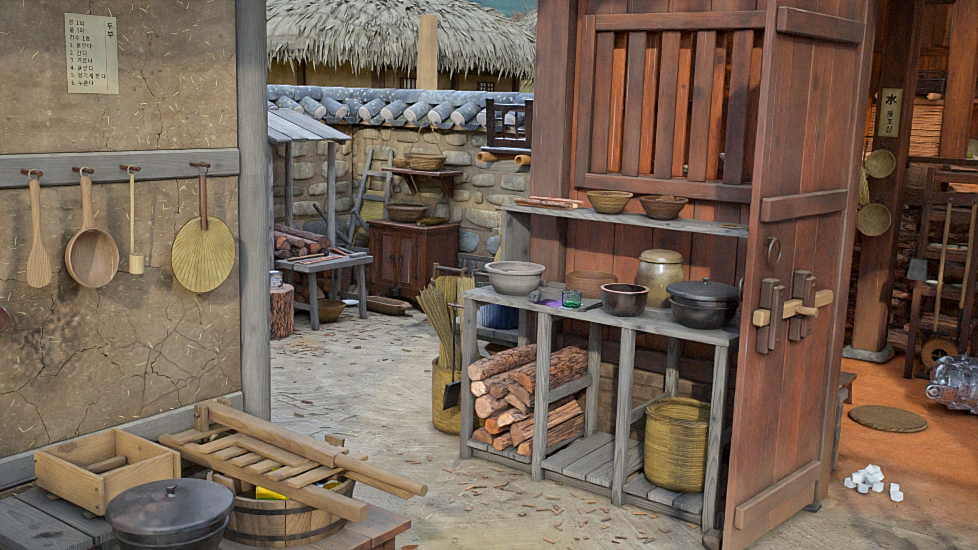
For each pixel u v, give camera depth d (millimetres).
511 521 3747
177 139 3018
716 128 4202
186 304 3130
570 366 4337
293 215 7603
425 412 4997
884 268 6176
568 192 4581
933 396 5153
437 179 7293
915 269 5681
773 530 3744
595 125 4435
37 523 2501
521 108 4736
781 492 3605
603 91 4388
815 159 3482
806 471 3762
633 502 3929
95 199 2817
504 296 4178
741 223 4095
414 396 5255
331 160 7057
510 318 4942
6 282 2634
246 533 2742
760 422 3460
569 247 4621
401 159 7594
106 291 2887
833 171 3619
